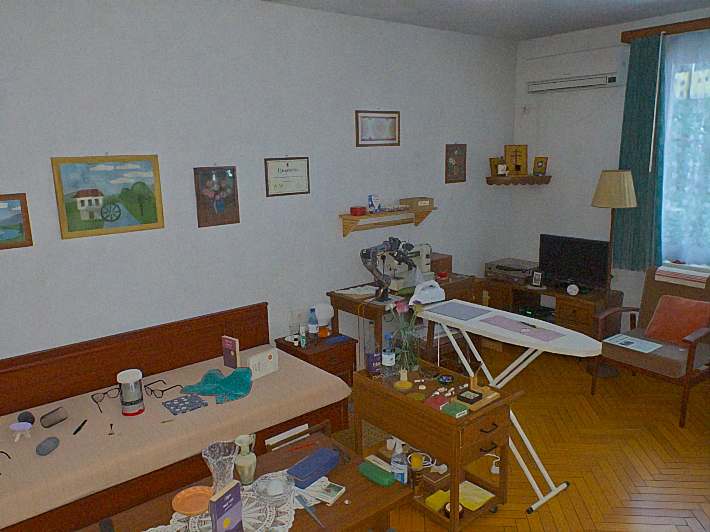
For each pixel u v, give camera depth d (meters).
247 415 2.723
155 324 3.252
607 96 4.435
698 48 3.782
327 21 3.690
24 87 2.674
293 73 3.586
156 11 3.003
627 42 4.089
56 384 2.912
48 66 2.724
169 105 3.119
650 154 3.982
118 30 2.898
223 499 1.803
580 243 4.510
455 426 2.358
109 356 3.063
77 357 2.958
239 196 3.472
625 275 4.542
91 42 2.827
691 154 3.916
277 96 3.538
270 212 3.628
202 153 3.281
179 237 3.267
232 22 3.280
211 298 3.453
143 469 2.421
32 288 2.821
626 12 3.916
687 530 2.580
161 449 2.460
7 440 2.501
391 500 2.066
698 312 3.665
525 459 3.186
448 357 4.263
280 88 3.543
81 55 2.807
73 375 2.959
